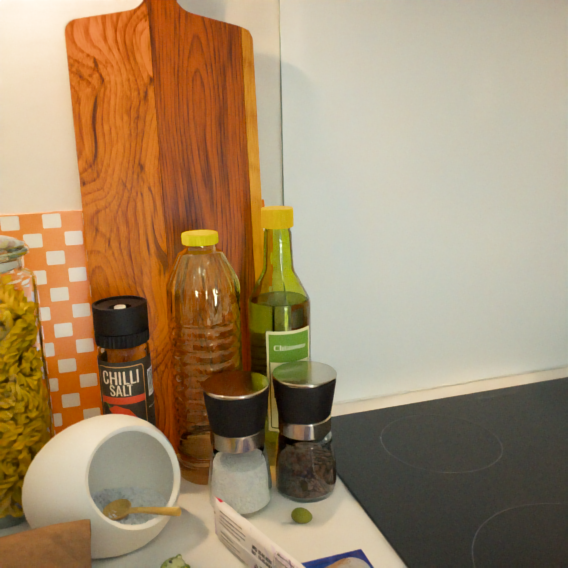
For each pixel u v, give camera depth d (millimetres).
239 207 740
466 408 858
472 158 867
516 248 925
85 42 664
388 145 824
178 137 707
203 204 726
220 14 729
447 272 898
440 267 892
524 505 640
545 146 899
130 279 713
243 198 740
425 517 624
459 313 921
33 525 552
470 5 813
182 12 690
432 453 744
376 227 847
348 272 849
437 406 866
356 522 626
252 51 719
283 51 754
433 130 839
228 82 715
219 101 715
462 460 727
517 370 979
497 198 895
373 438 782
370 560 572
